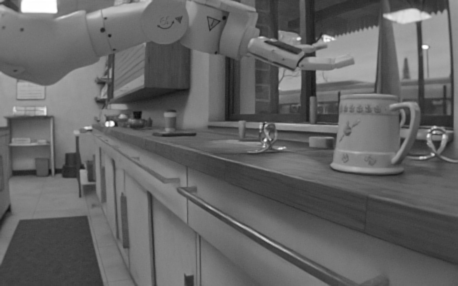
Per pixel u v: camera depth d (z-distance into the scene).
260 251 0.485
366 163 0.384
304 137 0.986
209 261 0.724
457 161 0.471
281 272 0.436
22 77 0.525
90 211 3.310
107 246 2.397
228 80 1.625
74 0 4.223
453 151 0.563
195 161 0.671
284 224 0.430
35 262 1.977
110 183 2.373
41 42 0.440
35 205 3.389
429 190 0.289
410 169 0.423
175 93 2.090
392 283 0.273
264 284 0.475
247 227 0.443
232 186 0.562
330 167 0.451
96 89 5.697
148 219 1.270
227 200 0.581
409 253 0.259
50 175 5.290
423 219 0.233
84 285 1.755
